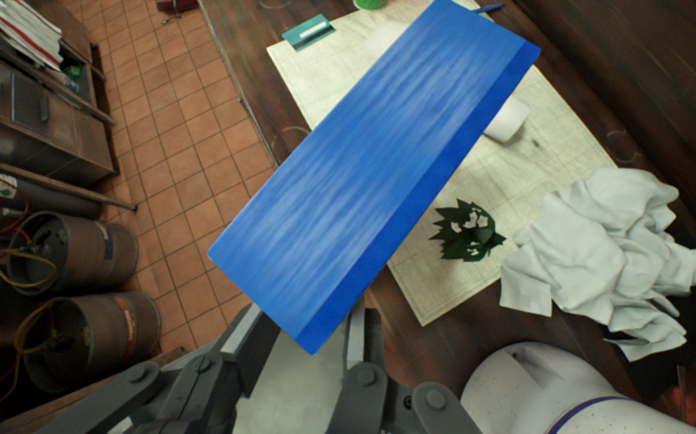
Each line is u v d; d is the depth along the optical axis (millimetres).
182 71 1674
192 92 1627
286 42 420
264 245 92
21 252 904
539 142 372
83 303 947
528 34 428
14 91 933
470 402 268
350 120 103
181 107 1599
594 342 303
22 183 1004
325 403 488
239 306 1298
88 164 1262
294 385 496
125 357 1058
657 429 144
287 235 93
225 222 1408
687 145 314
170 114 1587
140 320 1144
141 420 63
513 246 334
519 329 309
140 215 1419
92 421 52
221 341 87
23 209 1027
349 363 76
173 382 70
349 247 90
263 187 97
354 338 84
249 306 107
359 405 60
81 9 1880
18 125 907
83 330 938
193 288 1319
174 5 1729
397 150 98
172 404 59
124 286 1318
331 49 415
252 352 87
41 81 1105
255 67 408
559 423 189
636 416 162
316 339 84
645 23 294
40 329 947
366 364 72
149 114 1589
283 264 90
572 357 265
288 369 504
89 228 1117
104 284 1209
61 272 950
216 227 1401
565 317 312
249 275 90
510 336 307
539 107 388
